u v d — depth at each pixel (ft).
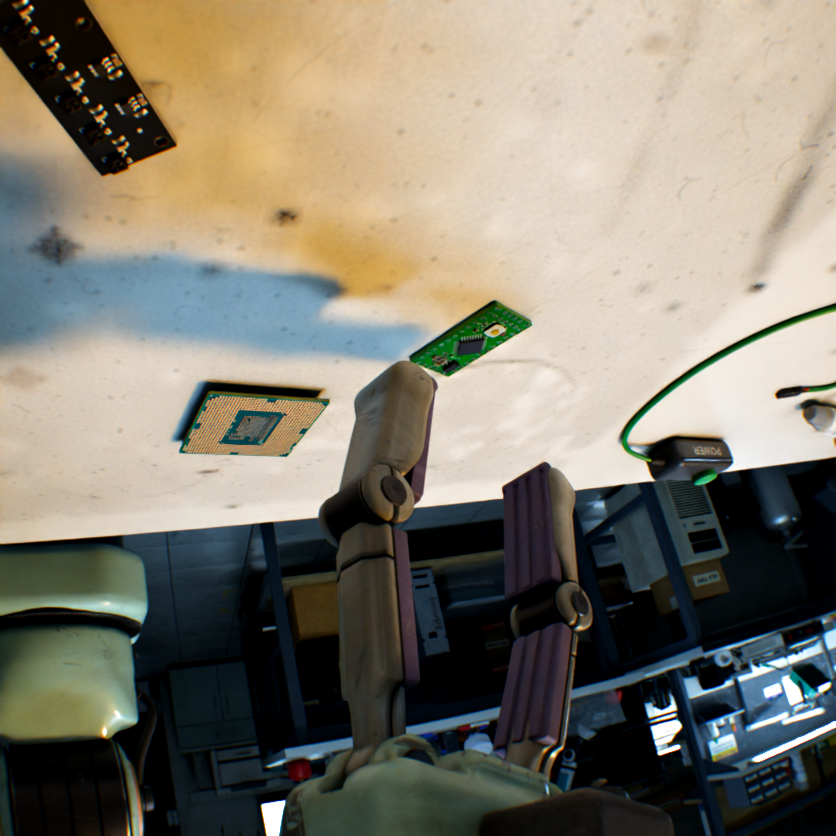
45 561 1.195
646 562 9.306
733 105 0.464
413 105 0.421
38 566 1.185
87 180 0.411
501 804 0.342
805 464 11.285
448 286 0.604
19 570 1.166
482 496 1.118
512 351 0.728
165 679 16.115
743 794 8.604
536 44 0.394
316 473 0.899
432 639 8.500
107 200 0.430
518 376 0.780
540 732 0.444
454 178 0.488
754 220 0.599
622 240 0.593
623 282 0.653
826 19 0.398
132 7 0.316
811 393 1.038
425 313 0.634
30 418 0.636
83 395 0.624
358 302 0.597
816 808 17.002
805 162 0.534
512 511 0.605
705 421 1.040
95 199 0.426
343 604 0.426
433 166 0.473
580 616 0.526
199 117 0.392
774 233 0.623
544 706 0.460
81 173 0.404
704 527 8.718
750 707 9.843
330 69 0.383
